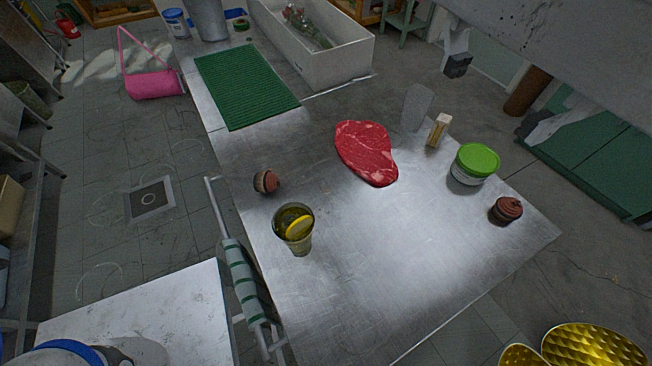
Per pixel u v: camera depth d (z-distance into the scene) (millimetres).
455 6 175
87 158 1904
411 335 495
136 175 1811
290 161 750
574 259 1458
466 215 646
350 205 663
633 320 1279
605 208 1651
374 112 877
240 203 667
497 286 1373
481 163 651
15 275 1217
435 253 589
